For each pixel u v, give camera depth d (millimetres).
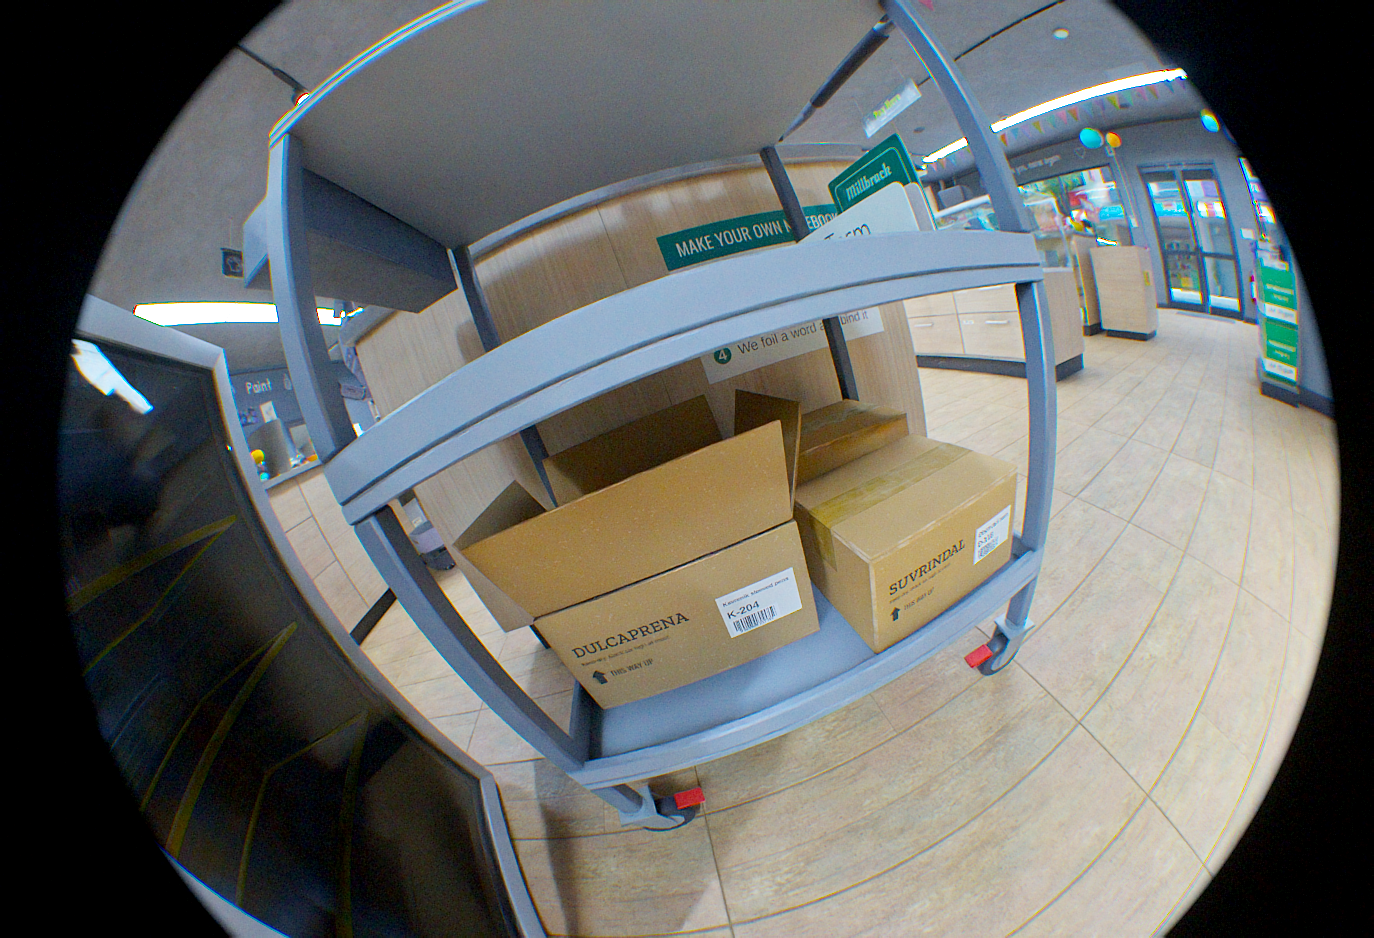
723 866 287
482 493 648
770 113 318
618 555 288
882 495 340
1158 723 126
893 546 269
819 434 479
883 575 276
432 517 642
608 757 275
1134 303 1035
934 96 1792
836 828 292
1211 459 278
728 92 258
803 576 345
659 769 279
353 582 1228
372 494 157
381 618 1360
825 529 339
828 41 158
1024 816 181
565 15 92
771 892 238
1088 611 344
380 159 149
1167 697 137
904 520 291
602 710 366
